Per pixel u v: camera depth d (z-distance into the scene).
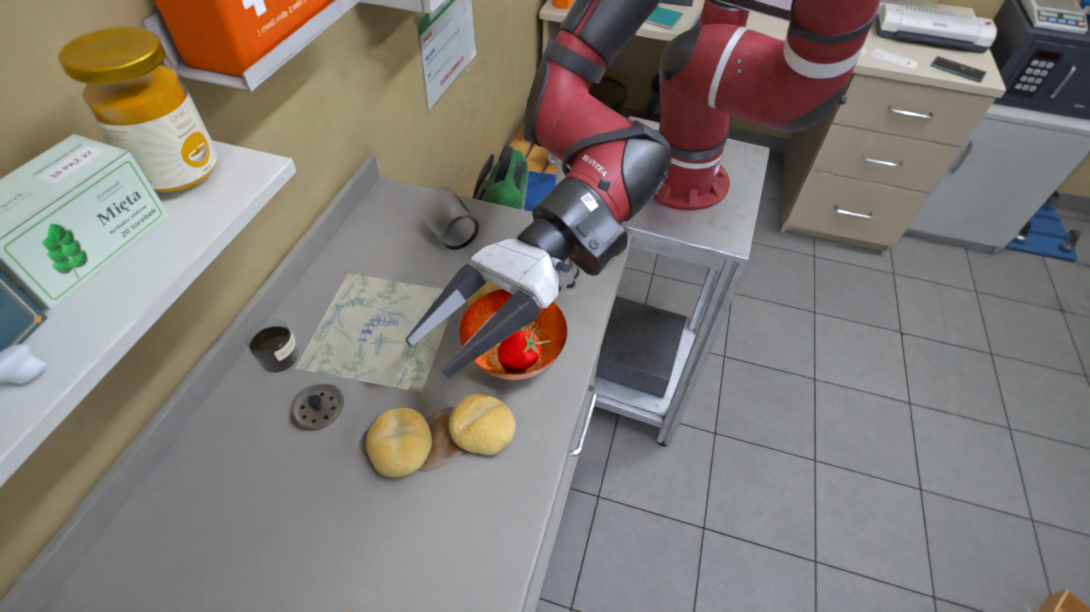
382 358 0.913
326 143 1.035
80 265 0.506
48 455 0.663
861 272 2.329
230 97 0.796
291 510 0.758
